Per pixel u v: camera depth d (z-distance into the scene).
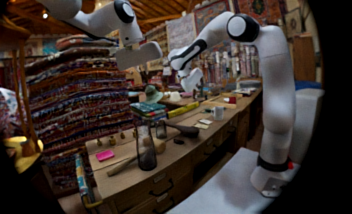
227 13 0.451
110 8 0.347
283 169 0.282
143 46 0.470
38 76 0.886
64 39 1.039
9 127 1.036
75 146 1.061
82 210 0.769
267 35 0.323
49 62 0.940
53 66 0.987
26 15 3.389
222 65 3.941
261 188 0.313
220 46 4.701
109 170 0.406
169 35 7.042
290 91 0.274
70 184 0.981
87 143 0.646
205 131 0.713
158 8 6.184
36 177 0.450
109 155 0.520
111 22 0.369
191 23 5.702
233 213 0.269
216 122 0.815
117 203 0.332
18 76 2.893
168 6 5.731
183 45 6.295
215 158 0.993
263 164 0.335
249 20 0.335
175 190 0.508
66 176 0.972
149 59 0.490
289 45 2.737
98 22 0.369
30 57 3.147
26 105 0.502
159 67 8.101
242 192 0.341
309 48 1.682
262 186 0.311
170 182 0.487
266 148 0.338
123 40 0.467
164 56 7.589
